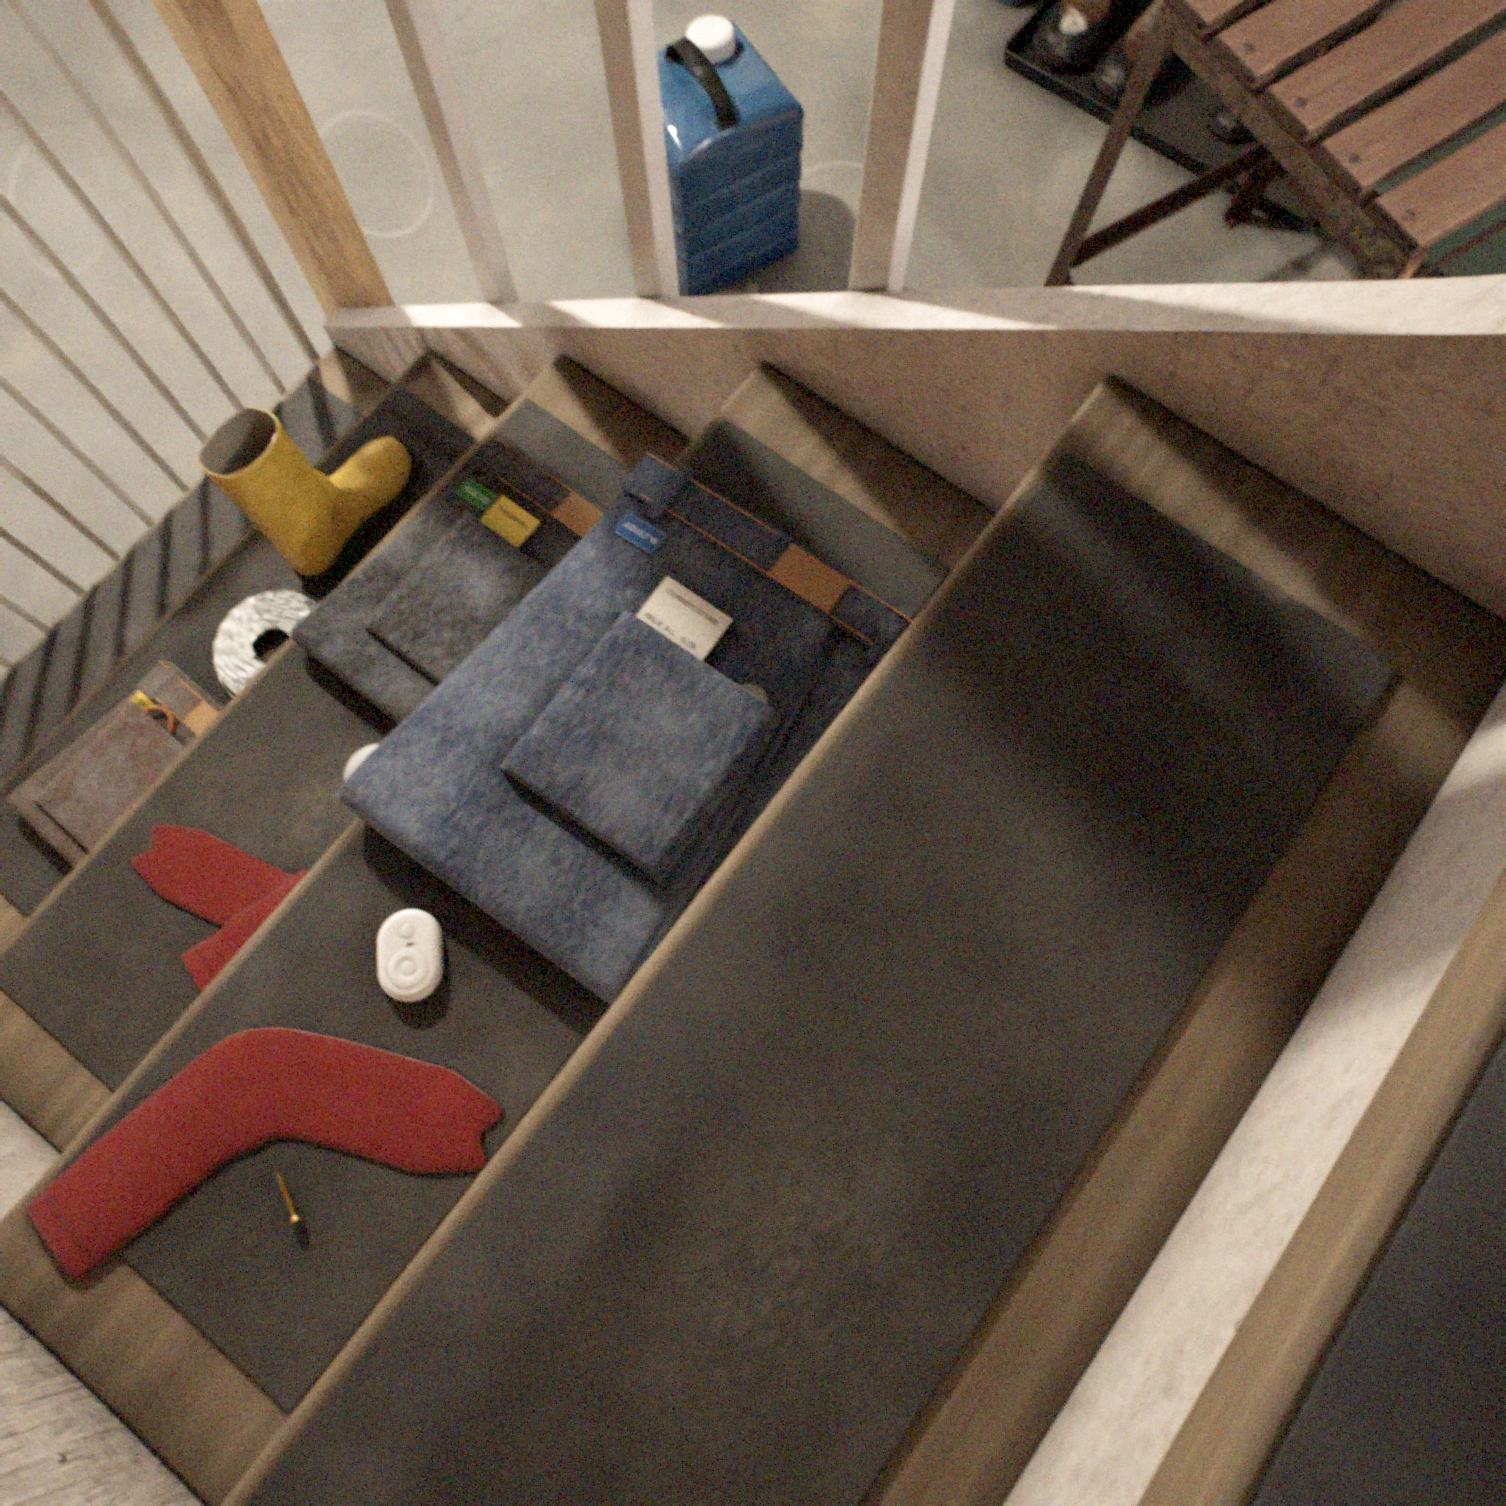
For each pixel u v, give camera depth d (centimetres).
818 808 58.0
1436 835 55.0
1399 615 61.5
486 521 103.5
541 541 103.4
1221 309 59.4
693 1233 52.3
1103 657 60.4
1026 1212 52.5
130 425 141.7
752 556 80.7
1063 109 196.1
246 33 112.1
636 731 75.9
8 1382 65.2
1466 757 58.1
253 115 124.4
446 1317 51.2
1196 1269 47.6
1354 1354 33.0
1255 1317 36.0
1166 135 194.0
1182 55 127.5
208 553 149.4
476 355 128.2
